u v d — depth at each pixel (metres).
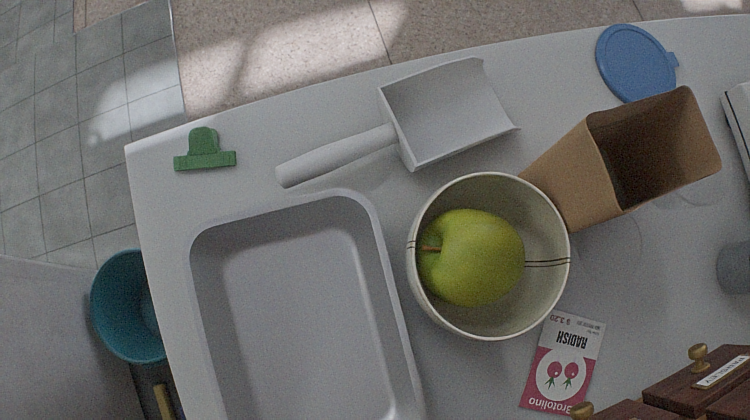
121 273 1.235
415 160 0.471
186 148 0.526
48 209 1.425
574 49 0.548
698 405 0.312
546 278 0.468
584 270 0.506
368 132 0.483
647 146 0.442
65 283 1.087
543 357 0.490
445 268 0.413
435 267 0.424
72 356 1.015
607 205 0.345
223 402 0.432
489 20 1.531
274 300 0.500
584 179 0.372
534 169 0.462
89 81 1.495
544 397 0.483
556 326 0.495
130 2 1.549
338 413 0.482
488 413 0.483
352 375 0.488
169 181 0.521
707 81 0.546
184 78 1.496
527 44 0.548
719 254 0.509
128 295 1.308
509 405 0.484
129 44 1.516
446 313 0.479
